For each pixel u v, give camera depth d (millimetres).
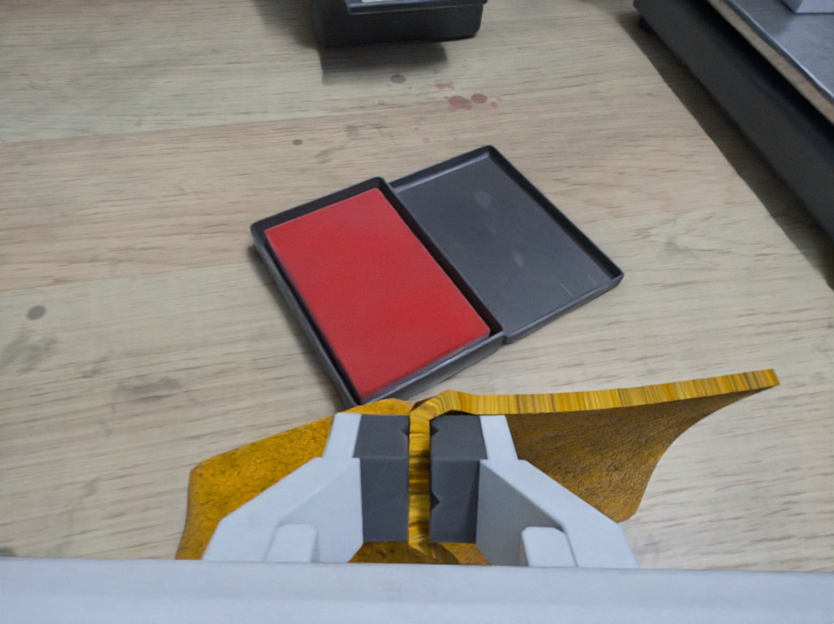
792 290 256
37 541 181
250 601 51
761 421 216
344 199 266
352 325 219
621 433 136
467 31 369
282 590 52
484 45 372
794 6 300
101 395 212
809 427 215
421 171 282
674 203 287
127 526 185
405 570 55
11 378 215
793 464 206
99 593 52
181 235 262
